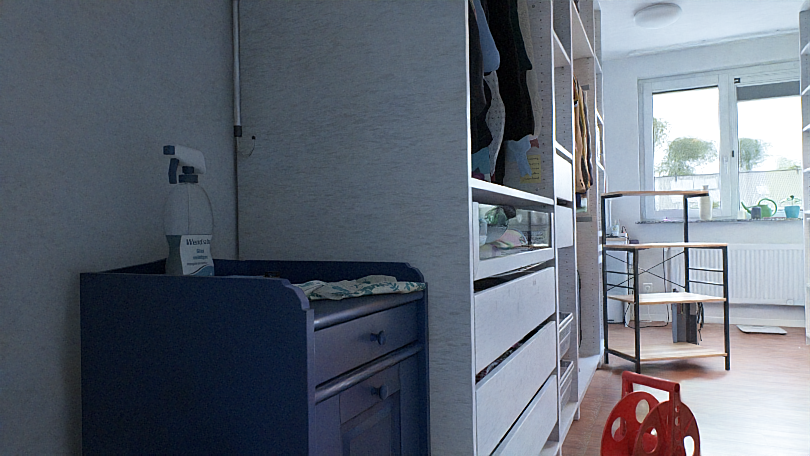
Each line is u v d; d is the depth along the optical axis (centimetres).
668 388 157.7
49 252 93.3
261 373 76.1
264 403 75.9
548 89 199.2
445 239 111.0
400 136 115.1
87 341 90.9
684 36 458.7
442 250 111.3
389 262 112.8
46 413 92.3
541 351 173.0
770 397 270.8
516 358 143.2
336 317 80.3
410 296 104.3
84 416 91.2
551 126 198.8
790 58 461.4
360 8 119.0
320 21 123.2
